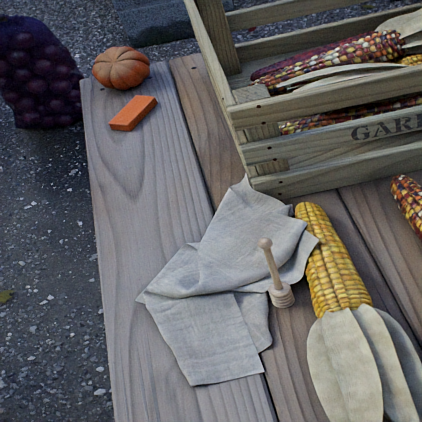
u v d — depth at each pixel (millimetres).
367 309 645
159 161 933
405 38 925
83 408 1648
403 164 815
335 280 673
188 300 727
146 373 687
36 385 1719
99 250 828
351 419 561
